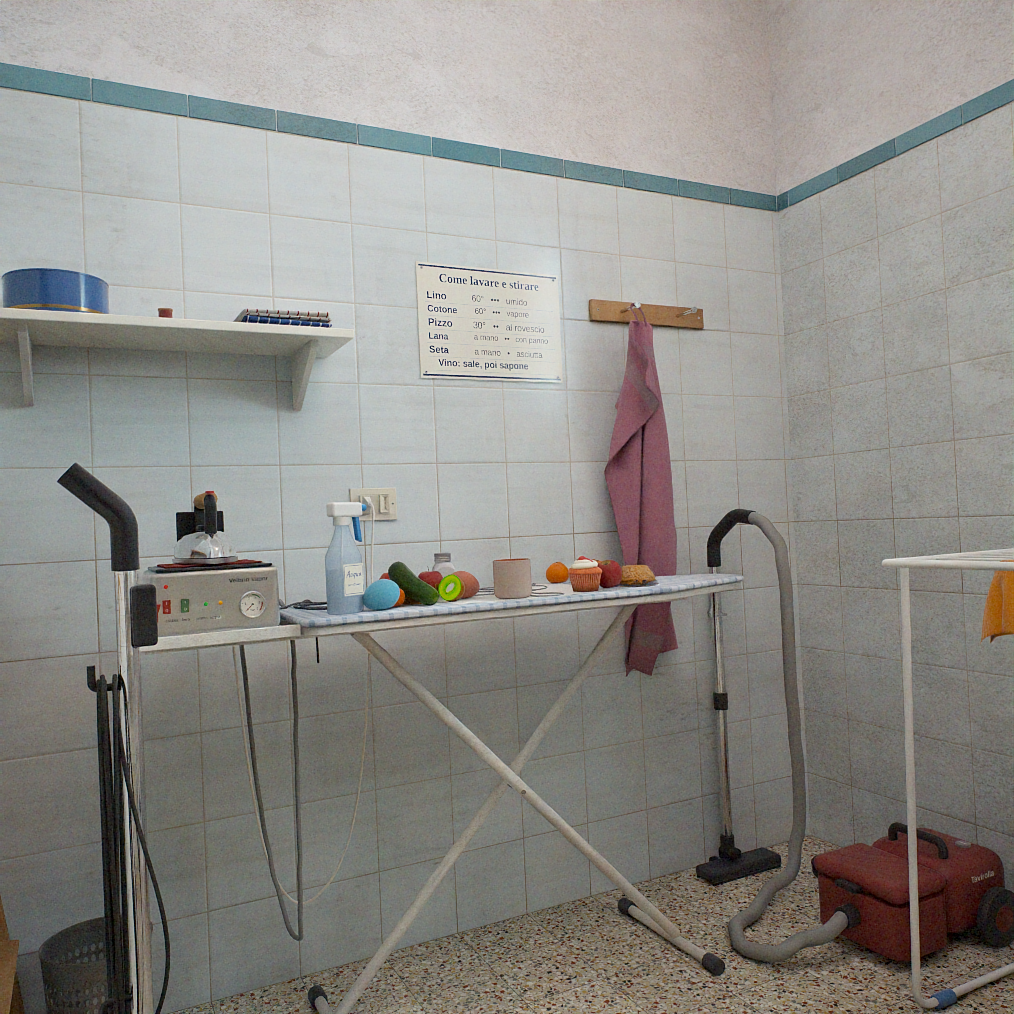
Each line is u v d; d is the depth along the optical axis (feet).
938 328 7.469
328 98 6.955
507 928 7.222
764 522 7.626
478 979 6.434
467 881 7.233
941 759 7.578
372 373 7.032
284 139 6.782
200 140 6.495
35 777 5.849
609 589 6.274
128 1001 3.620
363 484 6.962
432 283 7.282
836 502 8.530
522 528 7.597
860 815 8.391
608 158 8.163
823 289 8.590
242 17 6.672
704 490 8.525
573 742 7.745
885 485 8.009
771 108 9.127
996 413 7.025
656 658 7.714
